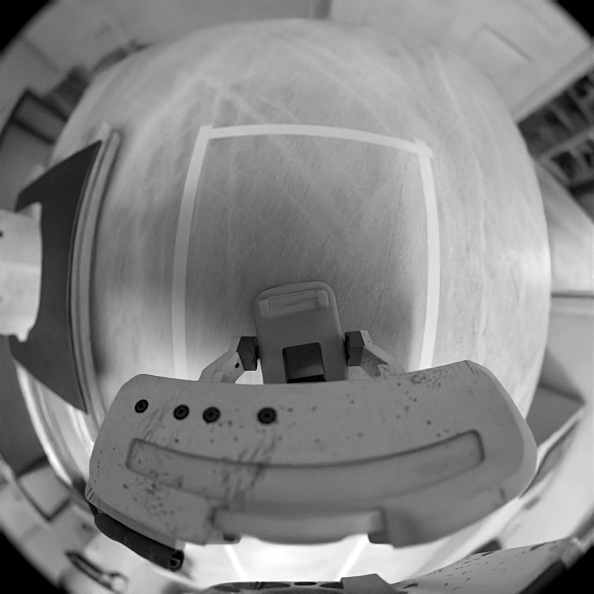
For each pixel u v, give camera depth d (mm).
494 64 261
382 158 168
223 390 85
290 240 168
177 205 166
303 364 157
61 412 163
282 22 163
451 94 169
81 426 125
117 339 165
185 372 167
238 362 123
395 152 169
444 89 169
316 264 168
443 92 169
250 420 72
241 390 86
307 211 168
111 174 163
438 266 170
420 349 171
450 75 169
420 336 171
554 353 389
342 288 169
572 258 968
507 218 172
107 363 165
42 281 117
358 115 168
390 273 170
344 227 168
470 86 170
